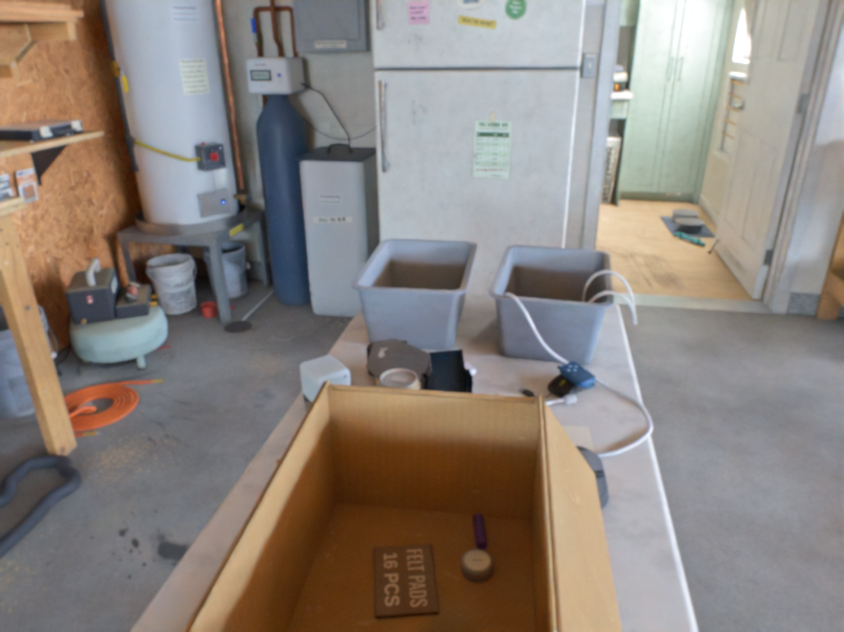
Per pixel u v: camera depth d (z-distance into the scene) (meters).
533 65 2.208
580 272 1.408
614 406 1.060
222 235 3.033
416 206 2.501
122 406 2.429
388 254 1.482
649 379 2.588
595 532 0.641
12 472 2.012
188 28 2.742
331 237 3.045
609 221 4.803
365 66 3.105
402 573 0.718
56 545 1.772
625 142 4.996
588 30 2.845
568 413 1.042
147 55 2.715
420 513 0.815
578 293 1.424
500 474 0.779
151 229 3.018
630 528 0.797
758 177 3.376
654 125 5.074
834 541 1.750
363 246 3.050
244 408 2.421
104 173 3.091
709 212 4.868
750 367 2.671
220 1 2.863
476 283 2.582
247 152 3.411
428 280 1.500
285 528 0.638
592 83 2.930
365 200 2.985
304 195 2.993
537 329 1.172
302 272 3.286
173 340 2.981
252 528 0.551
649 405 2.406
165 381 2.611
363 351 1.258
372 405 0.765
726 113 4.532
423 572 0.719
